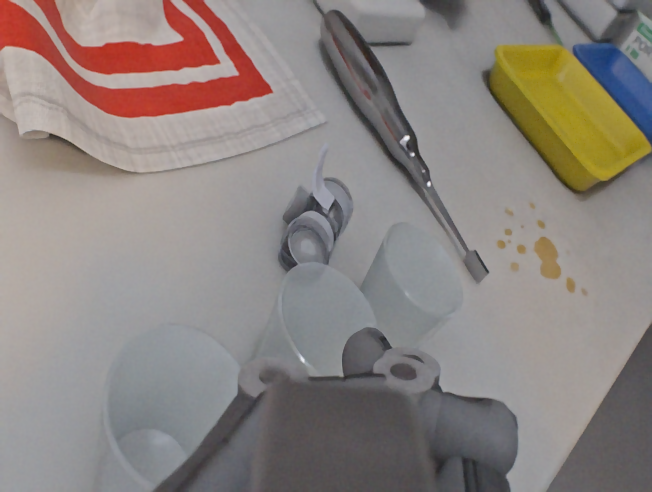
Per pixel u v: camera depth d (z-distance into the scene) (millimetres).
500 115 518
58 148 238
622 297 436
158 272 229
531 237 414
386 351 143
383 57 457
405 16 460
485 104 514
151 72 295
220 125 300
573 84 653
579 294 403
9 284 195
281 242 276
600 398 343
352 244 303
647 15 1025
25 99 209
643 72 870
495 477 101
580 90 649
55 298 201
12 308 191
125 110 269
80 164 239
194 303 230
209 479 80
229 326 232
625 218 535
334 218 276
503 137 492
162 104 285
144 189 250
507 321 337
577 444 1820
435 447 107
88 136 232
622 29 895
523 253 393
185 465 85
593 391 342
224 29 352
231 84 326
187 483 78
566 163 491
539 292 375
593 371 355
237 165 291
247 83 334
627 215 542
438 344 293
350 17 420
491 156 457
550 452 291
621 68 815
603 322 398
